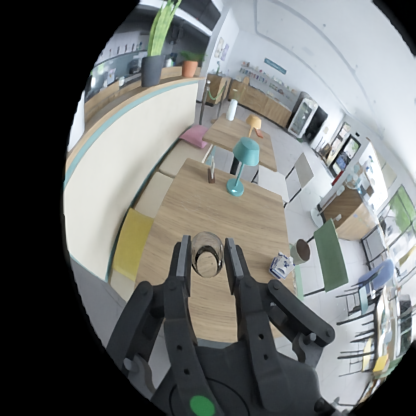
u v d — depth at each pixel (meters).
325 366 0.512
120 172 0.283
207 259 0.069
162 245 0.270
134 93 0.205
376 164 1.463
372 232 2.388
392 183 1.920
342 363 0.482
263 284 0.071
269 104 4.363
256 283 0.065
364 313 0.700
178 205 0.372
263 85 4.140
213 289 0.285
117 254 0.210
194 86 0.853
